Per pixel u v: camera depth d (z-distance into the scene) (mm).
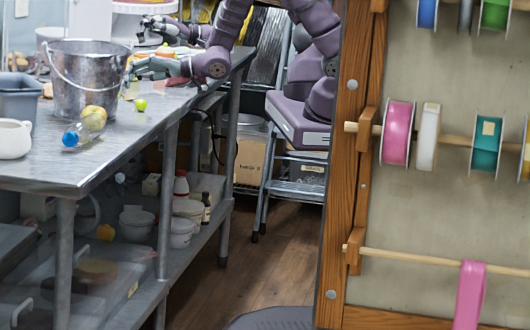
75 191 2967
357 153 1956
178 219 4505
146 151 5826
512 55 1888
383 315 2013
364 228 1977
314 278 5131
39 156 3172
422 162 1820
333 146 1961
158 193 5057
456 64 1907
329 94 3428
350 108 1941
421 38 1908
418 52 1914
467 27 1777
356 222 1980
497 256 1968
